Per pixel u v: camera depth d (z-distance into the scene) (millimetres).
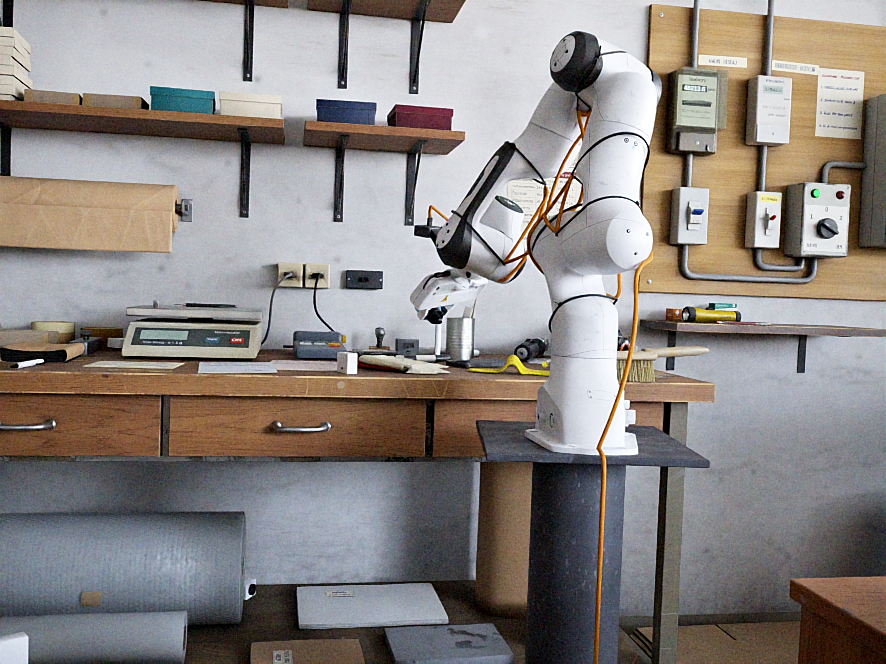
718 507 2600
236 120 2067
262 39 2310
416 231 1879
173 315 1968
